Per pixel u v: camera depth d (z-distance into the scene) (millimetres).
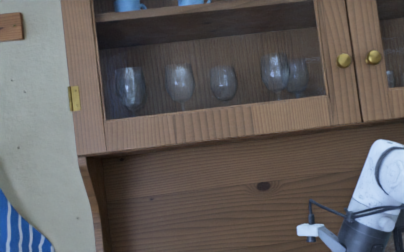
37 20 1354
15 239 1256
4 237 1244
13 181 1324
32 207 1322
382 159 791
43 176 1329
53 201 1326
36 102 1340
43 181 1328
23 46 1347
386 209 764
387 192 764
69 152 1337
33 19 1353
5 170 1325
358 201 836
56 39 1353
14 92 1339
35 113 1339
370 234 816
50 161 1332
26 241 1281
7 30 1329
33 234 1300
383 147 809
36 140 1334
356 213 816
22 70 1343
